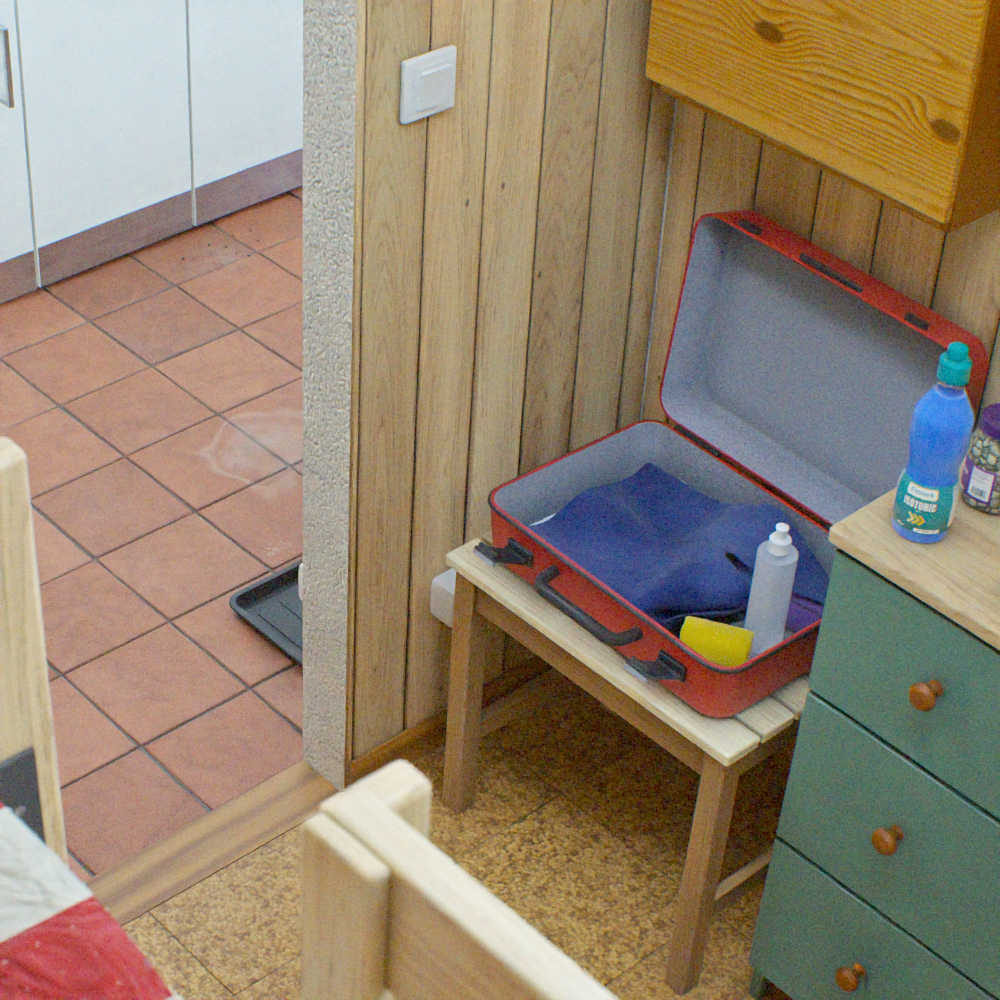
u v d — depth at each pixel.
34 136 3.916
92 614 3.387
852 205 2.567
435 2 2.351
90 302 4.109
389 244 2.516
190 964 2.832
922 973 2.455
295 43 4.216
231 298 4.120
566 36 2.523
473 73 2.452
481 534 2.953
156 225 4.235
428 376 2.695
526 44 2.485
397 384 2.663
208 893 2.930
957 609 2.161
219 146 4.233
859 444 2.667
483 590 2.736
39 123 3.907
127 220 4.178
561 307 2.801
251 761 3.132
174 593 3.429
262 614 3.379
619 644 2.538
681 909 2.701
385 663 2.964
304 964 0.912
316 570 2.871
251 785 3.094
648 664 2.500
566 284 2.782
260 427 3.784
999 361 2.486
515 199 2.623
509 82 2.501
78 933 1.050
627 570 2.674
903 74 2.229
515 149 2.573
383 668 2.967
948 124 2.211
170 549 3.516
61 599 3.415
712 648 2.546
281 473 3.679
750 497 2.746
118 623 3.370
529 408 2.872
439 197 2.529
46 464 3.698
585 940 2.866
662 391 2.829
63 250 4.111
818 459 2.732
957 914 2.363
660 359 2.975
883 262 2.567
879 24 2.225
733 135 2.675
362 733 3.018
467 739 2.957
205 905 2.913
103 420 3.801
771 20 2.345
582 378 2.916
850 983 2.523
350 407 2.637
